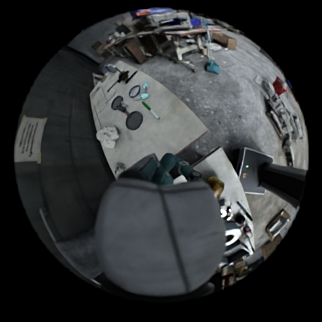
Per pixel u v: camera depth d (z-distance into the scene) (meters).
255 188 0.558
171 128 0.350
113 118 0.468
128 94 0.429
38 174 0.093
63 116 0.308
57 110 0.257
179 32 0.259
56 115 0.248
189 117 0.323
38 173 0.094
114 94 0.476
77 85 0.521
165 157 0.112
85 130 0.470
